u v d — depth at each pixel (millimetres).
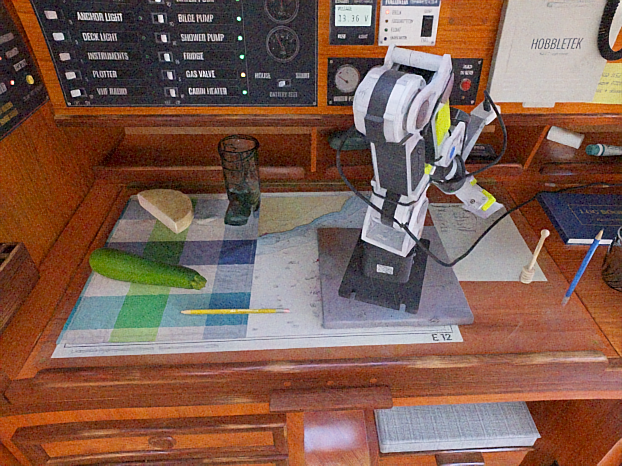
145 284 737
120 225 860
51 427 669
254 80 817
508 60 797
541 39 780
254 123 852
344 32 777
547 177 1041
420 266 751
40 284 737
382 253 690
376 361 602
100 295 716
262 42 784
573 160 1109
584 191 997
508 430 914
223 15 758
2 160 690
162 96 823
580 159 1114
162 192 901
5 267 637
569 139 1149
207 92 824
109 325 668
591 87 833
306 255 807
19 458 727
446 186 799
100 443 696
